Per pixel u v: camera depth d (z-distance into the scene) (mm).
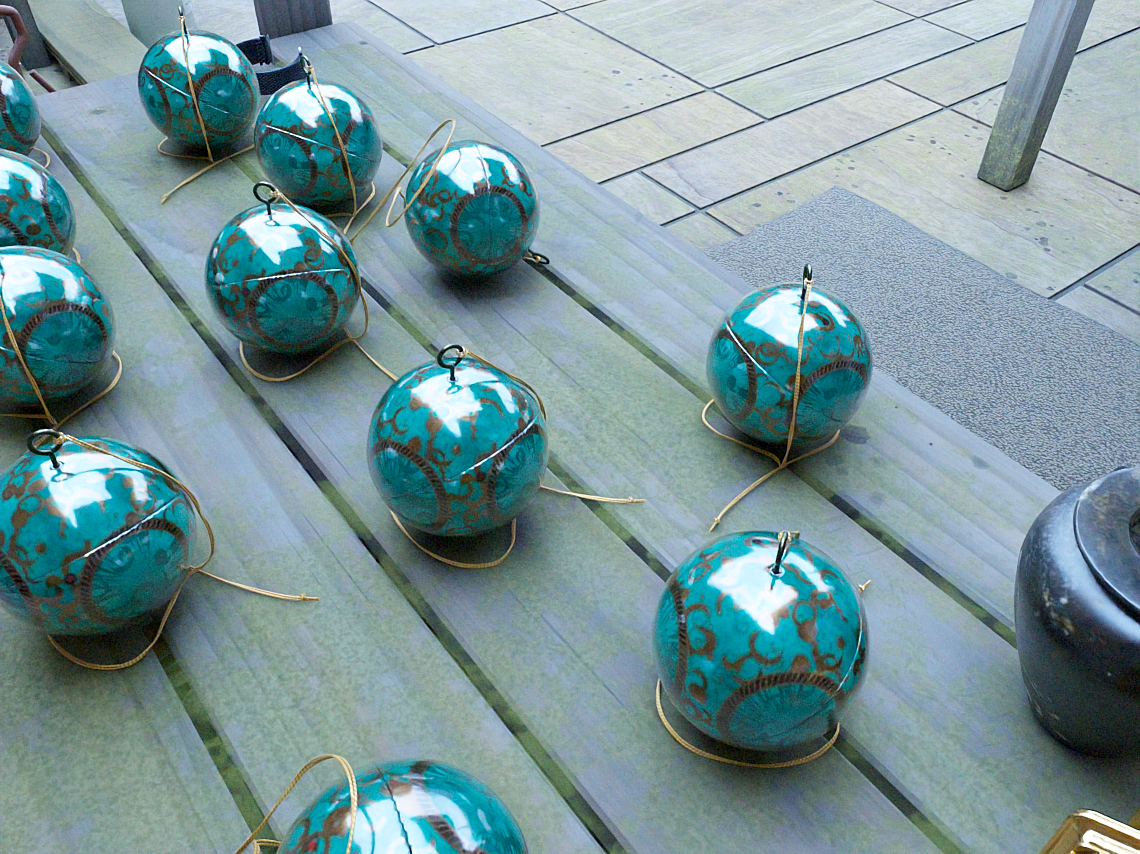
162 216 614
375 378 505
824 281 1353
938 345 1255
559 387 503
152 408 486
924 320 1293
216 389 498
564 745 359
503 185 521
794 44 1959
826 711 320
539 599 406
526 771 352
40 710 364
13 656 381
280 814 339
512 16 2032
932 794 350
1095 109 1776
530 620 399
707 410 493
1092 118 1750
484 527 399
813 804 346
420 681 377
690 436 479
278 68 723
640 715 368
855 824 341
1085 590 309
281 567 417
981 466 468
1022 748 364
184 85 619
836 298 442
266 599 404
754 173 1580
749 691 314
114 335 478
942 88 1826
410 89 752
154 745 355
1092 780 355
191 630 393
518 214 528
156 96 624
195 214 616
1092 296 1352
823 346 424
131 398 491
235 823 335
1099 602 306
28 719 363
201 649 386
